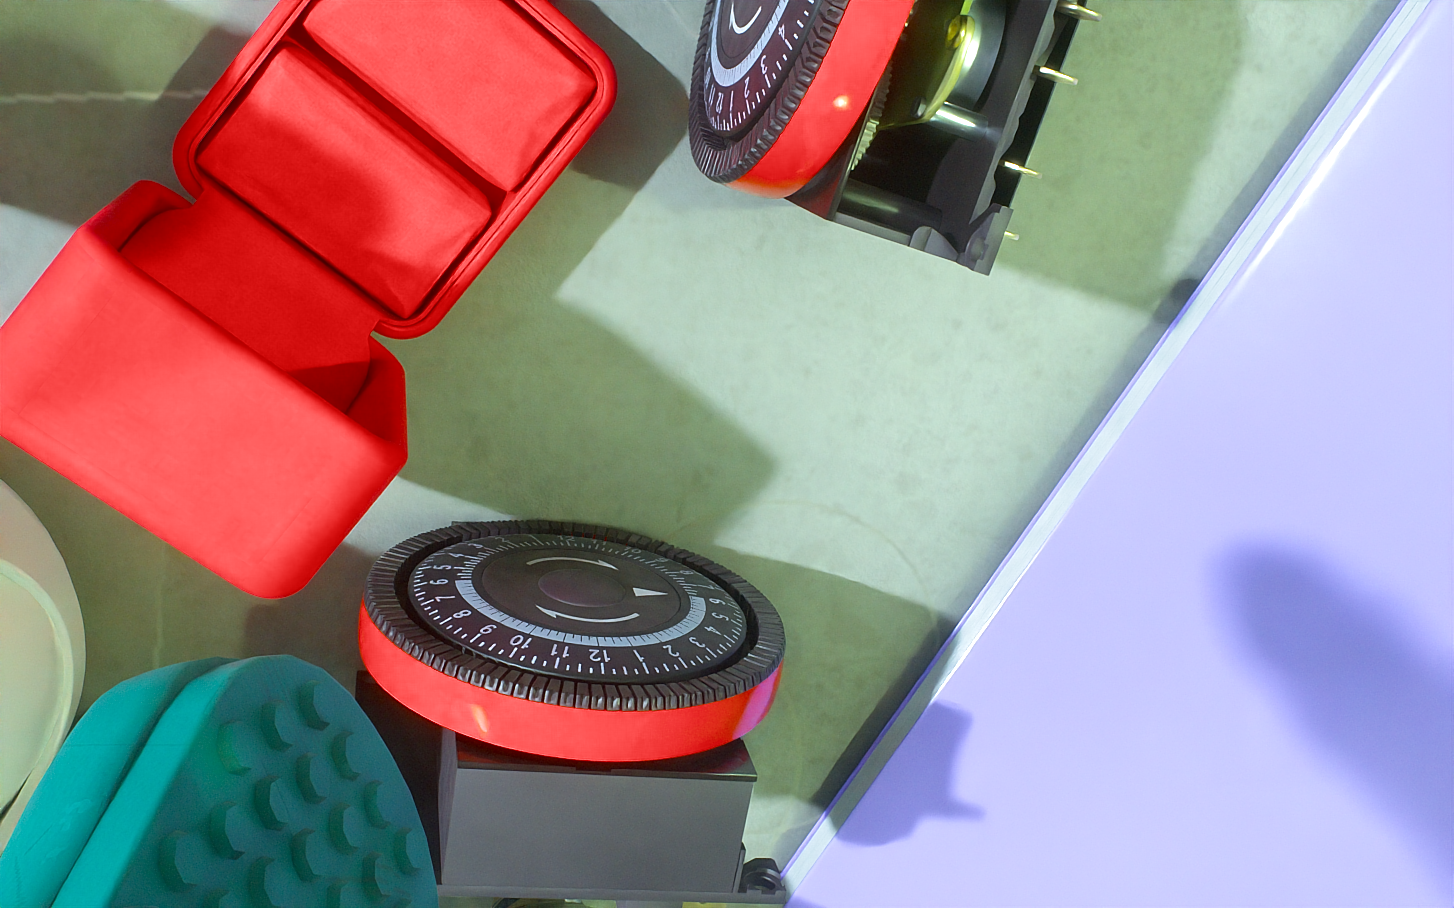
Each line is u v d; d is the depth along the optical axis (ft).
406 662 0.751
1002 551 1.017
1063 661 1.012
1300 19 0.949
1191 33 0.936
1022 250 0.955
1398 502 1.031
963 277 0.952
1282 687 1.057
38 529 0.819
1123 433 0.972
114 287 0.605
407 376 0.896
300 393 0.636
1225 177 0.970
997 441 0.992
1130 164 0.954
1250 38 0.945
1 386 0.610
